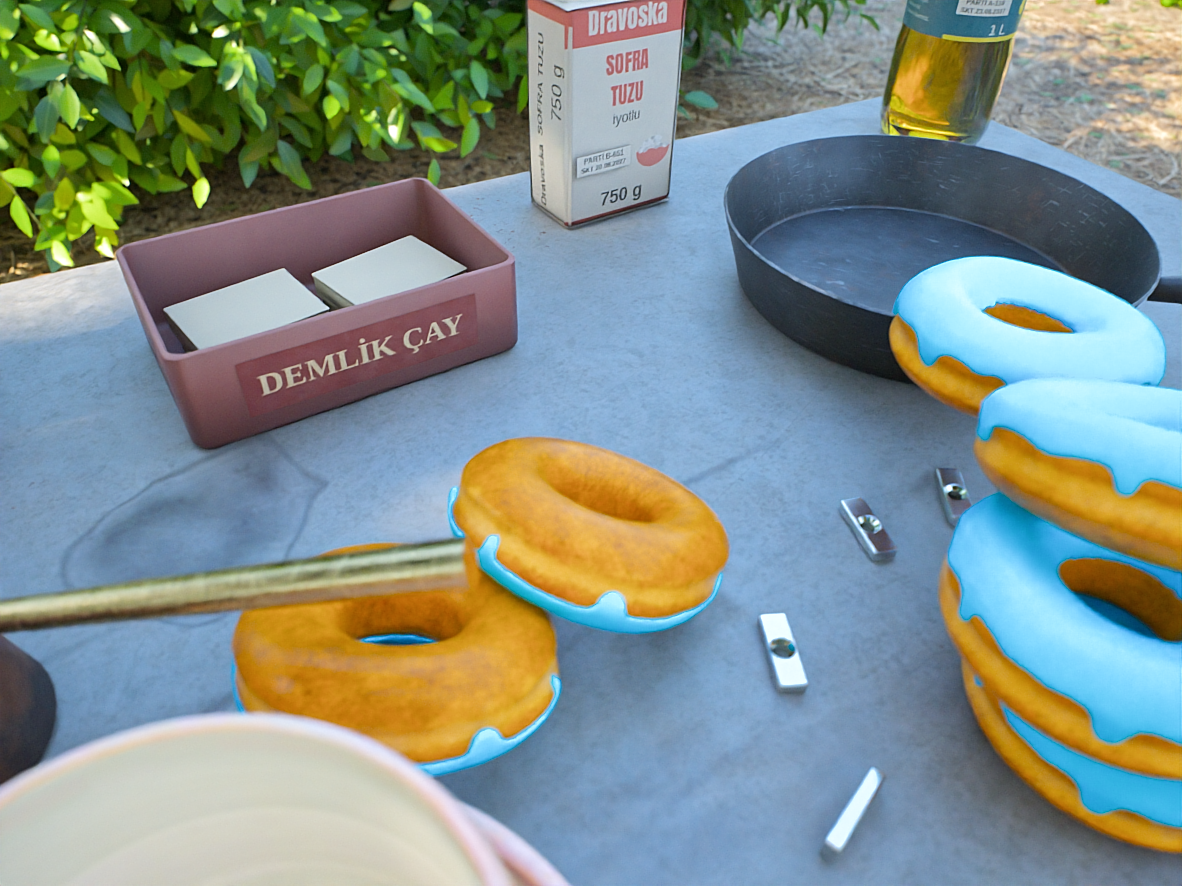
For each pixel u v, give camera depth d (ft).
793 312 1.395
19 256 6.567
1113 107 9.382
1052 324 1.129
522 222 1.780
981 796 0.866
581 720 0.923
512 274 1.344
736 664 0.979
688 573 0.873
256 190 7.509
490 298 1.344
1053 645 0.726
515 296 1.377
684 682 0.960
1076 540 0.862
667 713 0.931
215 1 5.320
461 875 0.554
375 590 0.670
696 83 9.579
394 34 7.089
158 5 5.991
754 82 9.801
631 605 0.848
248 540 1.109
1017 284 1.135
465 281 1.300
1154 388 0.906
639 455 1.244
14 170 5.521
